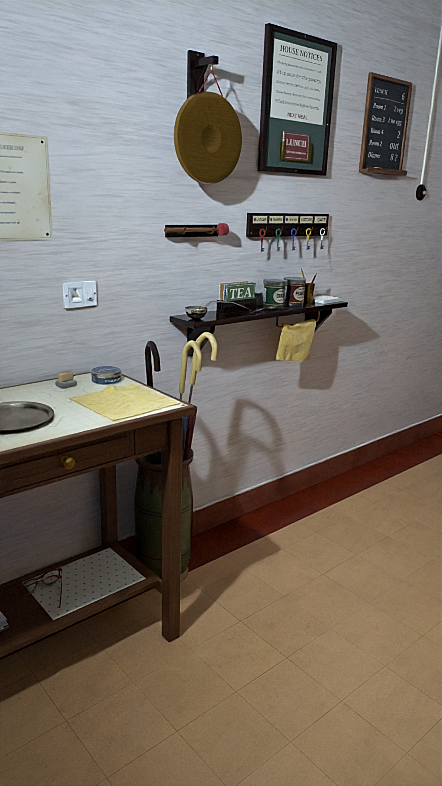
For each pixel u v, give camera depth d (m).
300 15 2.043
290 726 1.526
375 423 3.059
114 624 1.866
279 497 2.670
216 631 1.850
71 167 1.659
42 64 1.537
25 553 1.892
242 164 2.050
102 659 1.724
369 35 2.287
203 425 2.258
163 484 1.650
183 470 1.946
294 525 2.467
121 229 1.811
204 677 1.672
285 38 2.012
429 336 3.183
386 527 2.475
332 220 2.429
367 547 2.327
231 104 1.954
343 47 2.215
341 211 2.451
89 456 1.431
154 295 1.954
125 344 1.931
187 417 1.877
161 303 1.981
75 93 1.612
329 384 2.712
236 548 2.291
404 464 3.077
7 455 1.259
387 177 2.590
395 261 2.796
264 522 2.482
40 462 1.348
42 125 1.577
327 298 2.395
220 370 2.240
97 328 1.847
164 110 1.800
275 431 2.548
